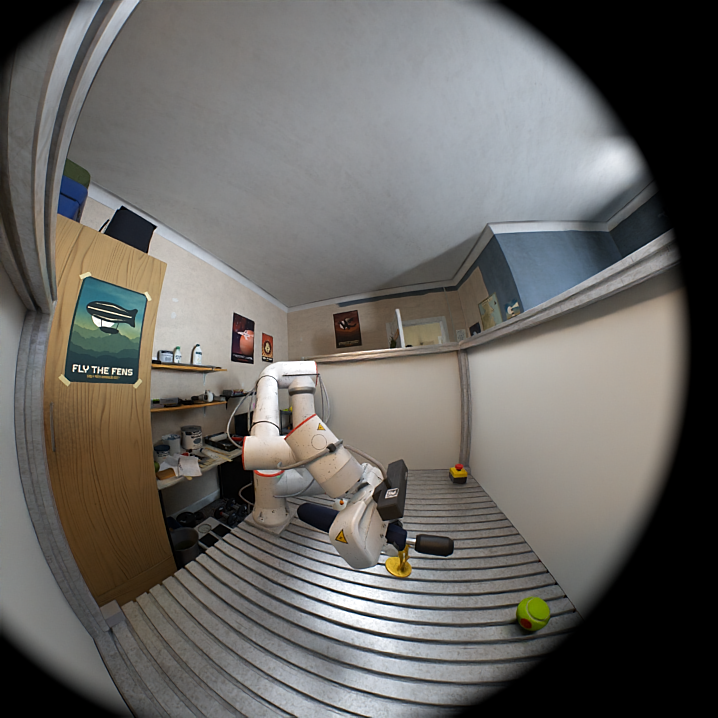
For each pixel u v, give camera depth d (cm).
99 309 51.2
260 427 41.0
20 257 6.2
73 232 38.5
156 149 59.9
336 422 100.1
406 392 84.1
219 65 27.3
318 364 111.0
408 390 83.8
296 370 70.4
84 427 41.7
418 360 83.3
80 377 43.5
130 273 62.6
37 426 12.6
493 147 39.5
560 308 15.5
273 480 51.0
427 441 74.1
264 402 50.7
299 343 315.5
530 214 65.5
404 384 85.3
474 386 61.2
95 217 74.0
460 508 38.0
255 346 239.2
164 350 117.7
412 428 79.4
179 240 139.1
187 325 149.1
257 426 41.7
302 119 56.0
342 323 283.2
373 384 93.5
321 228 141.6
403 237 141.2
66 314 40.0
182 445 118.9
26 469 9.4
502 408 40.0
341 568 29.8
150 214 105.8
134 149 55.0
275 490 50.3
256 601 20.6
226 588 23.3
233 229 139.3
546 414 20.7
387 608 15.5
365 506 20.0
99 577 23.1
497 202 72.7
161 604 15.0
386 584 21.6
